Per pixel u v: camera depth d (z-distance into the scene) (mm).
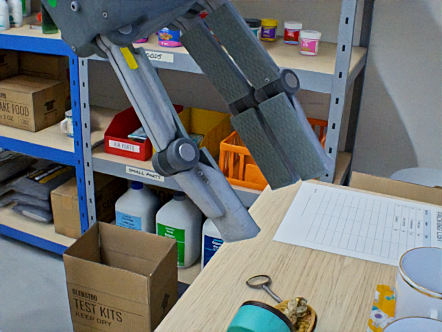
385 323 600
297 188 931
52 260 2170
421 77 1798
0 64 2101
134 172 1797
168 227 1923
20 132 2025
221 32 368
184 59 1566
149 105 319
